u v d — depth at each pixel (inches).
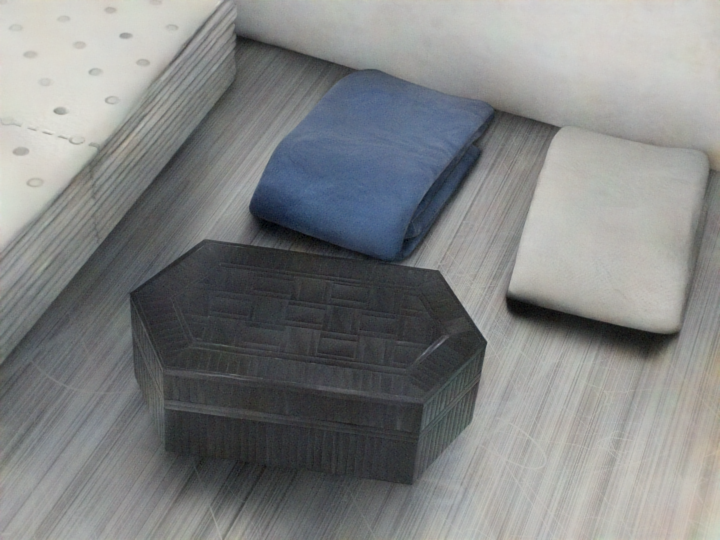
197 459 16.79
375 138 20.55
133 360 17.93
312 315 16.65
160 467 16.66
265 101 22.40
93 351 17.99
